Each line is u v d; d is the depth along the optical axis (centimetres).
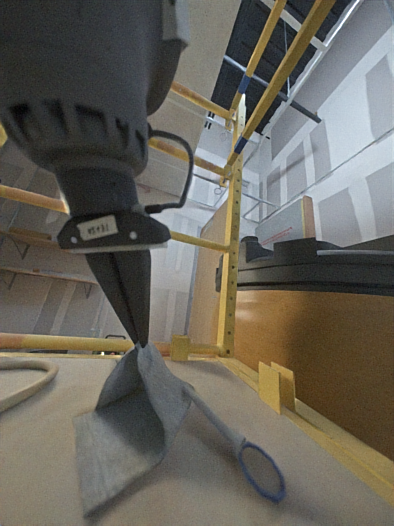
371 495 11.3
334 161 166.7
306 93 225.6
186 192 12.5
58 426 13.6
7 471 9.9
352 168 148.5
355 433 31.3
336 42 193.1
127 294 15.9
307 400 36.2
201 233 226.3
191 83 114.3
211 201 252.8
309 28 27.5
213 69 106.3
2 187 32.8
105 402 15.9
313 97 211.6
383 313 36.3
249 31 212.6
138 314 16.7
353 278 39.1
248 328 50.7
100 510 8.7
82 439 12.4
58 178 10.9
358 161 144.8
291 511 9.7
